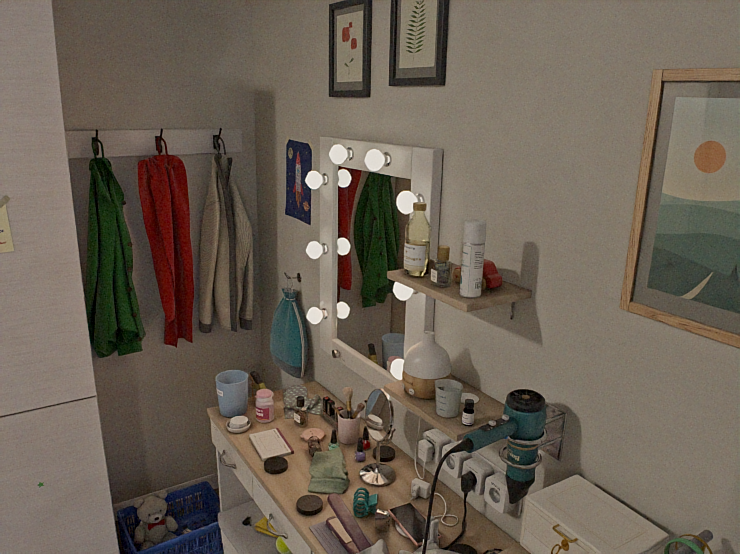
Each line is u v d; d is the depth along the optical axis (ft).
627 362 3.803
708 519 3.462
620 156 3.636
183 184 7.663
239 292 8.347
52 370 5.973
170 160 7.455
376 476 5.680
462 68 4.688
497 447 4.980
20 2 5.021
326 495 5.457
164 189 7.482
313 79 6.719
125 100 7.278
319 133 6.778
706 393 3.378
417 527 4.967
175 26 7.375
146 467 8.702
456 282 4.553
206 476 9.298
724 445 3.324
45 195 5.534
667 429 3.621
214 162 7.801
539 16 3.988
